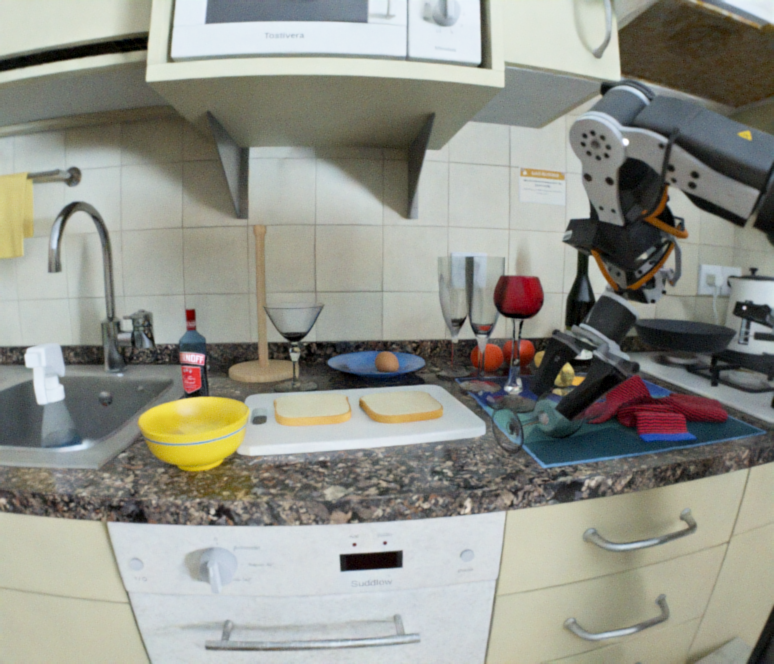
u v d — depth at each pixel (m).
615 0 0.630
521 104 0.820
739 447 0.480
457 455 0.502
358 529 0.442
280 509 0.398
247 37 0.521
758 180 0.274
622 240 0.434
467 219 0.997
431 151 0.959
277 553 0.435
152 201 0.894
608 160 0.369
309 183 0.936
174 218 0.908
